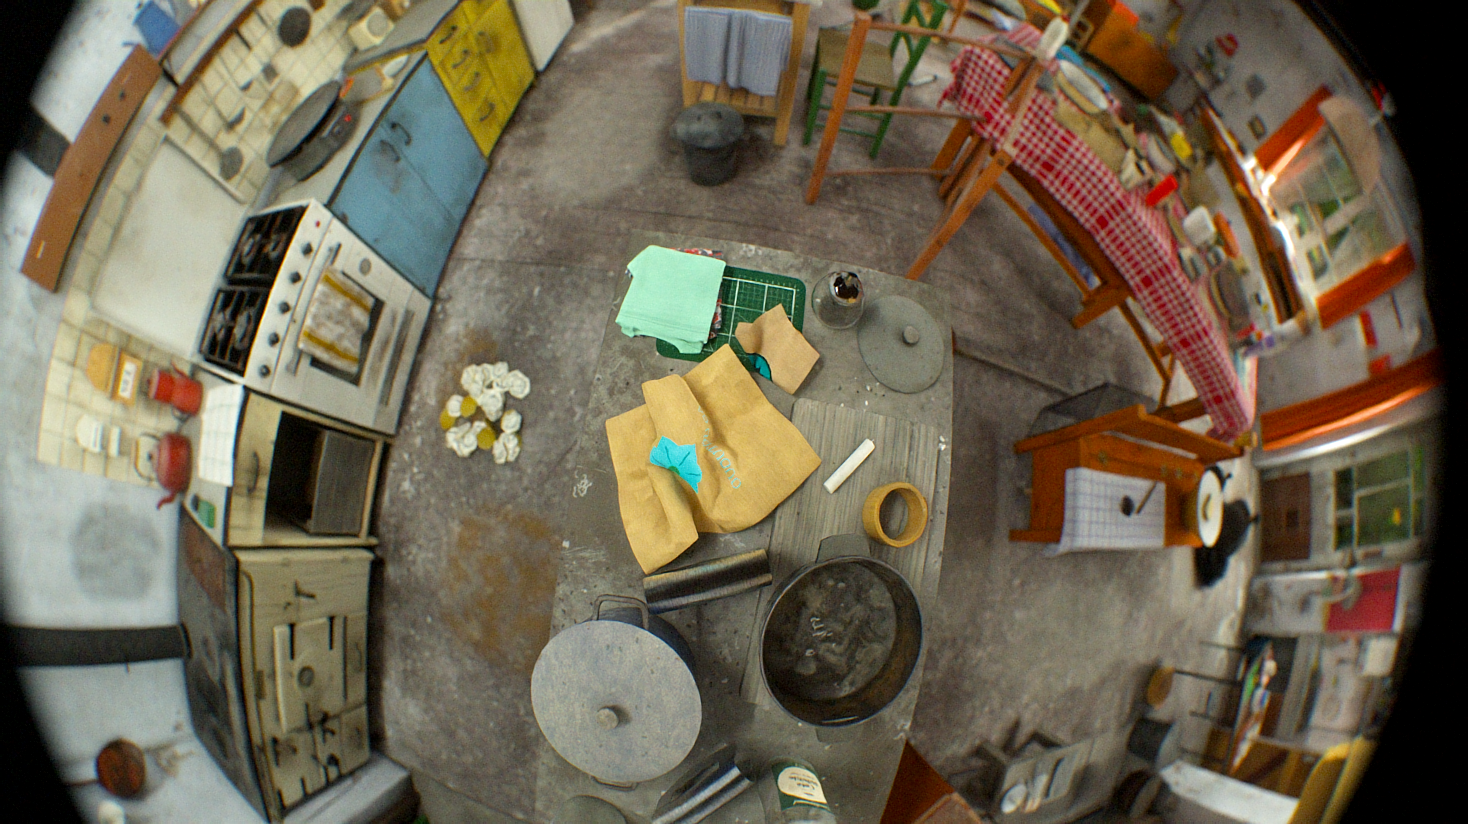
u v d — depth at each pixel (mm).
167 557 558
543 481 1505
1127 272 1132
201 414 690
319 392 1039
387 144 1081
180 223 524
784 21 1117
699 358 678
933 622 1375
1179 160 1634
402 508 1471
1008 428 1543
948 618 1376
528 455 1527
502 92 1702
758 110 1681
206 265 689
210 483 642
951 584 1407
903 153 1871
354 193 1027
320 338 965
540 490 1497
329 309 985
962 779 1195
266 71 648
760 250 727
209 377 719
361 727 1074
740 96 1669
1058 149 1090
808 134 1787
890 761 526
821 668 551
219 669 531
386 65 1074
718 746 542
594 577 605
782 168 1826
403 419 1557
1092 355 1626
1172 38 1468
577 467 642
